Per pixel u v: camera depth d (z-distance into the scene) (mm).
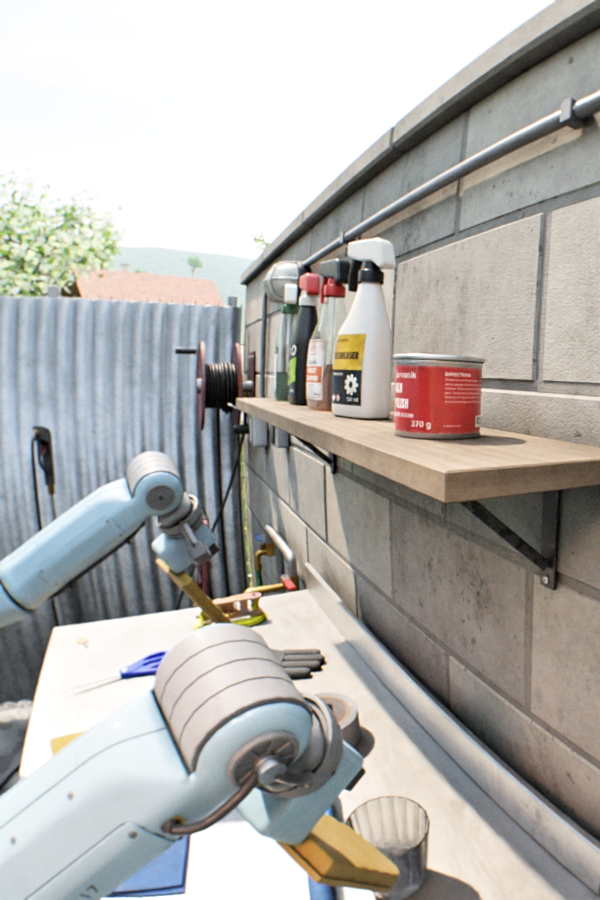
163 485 584
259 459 1826
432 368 473
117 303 1631
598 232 493
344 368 652
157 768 188
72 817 156
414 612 830
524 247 573
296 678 824
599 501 503
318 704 298
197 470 1937
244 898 391
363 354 637
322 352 748
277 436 1384
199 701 208
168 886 368
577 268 516
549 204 545
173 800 186
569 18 472
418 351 769
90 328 1579
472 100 645
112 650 777
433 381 475
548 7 494
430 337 740
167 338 1800
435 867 488
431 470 339
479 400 517
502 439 517
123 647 796
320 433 528
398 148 807
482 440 499
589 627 523
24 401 1420
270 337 1618
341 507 1079
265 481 1756
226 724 206
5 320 1330
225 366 1770
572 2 466
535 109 556
